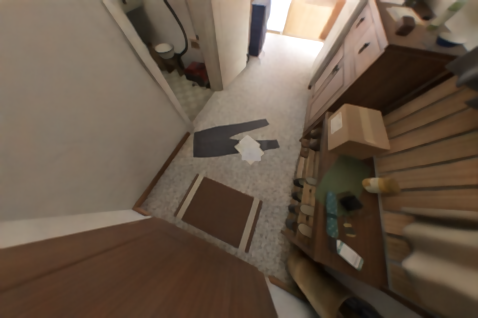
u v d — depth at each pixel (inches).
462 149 15.95
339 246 19.55
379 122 24.93
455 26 22.36
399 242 18.51
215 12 37.57
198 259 24.74
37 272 11.80
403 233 16.78
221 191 40.43
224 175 43.27
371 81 25.53
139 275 16.10
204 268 22.85
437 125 19.09
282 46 85.00
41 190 18.66
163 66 67.71
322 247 20.20
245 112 56.87
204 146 48.01
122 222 27.88
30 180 17.38
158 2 46.79
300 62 76.23
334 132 28.02
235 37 51.71
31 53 14.30
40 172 17.97
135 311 12.22
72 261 14.11
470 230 13.04
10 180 15.90
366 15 32.14
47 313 9.73
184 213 37.39
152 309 13.00
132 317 11.68
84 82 18.93
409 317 15.92
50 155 18.29
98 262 15.47
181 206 38.26
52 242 16.07
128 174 31.38
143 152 33.30
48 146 17.83
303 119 55.34
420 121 21.39
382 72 23.67
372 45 25.01
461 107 17.35
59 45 15.82
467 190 14.52
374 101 28.57
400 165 21.92
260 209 38.12
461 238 12.43
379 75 24.22
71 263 13.86
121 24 20.25
